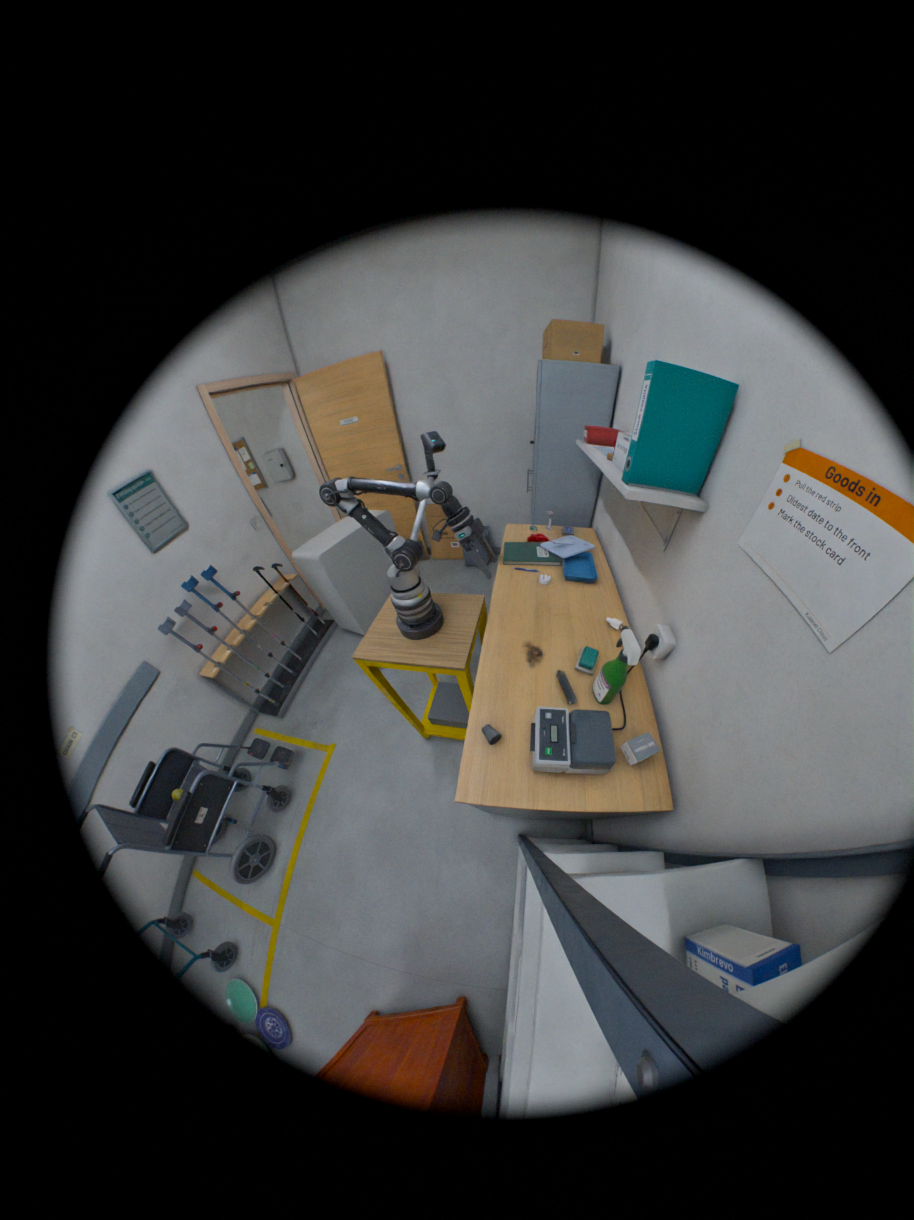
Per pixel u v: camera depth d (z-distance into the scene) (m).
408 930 0.931
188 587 0.995
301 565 1.573
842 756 0.194
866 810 0.145
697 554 0.538
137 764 0.740
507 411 1.731
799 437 0.216
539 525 1.495
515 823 1.270
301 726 1.617
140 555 0.727
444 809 1.318
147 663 0.837
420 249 0.682
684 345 0.401
